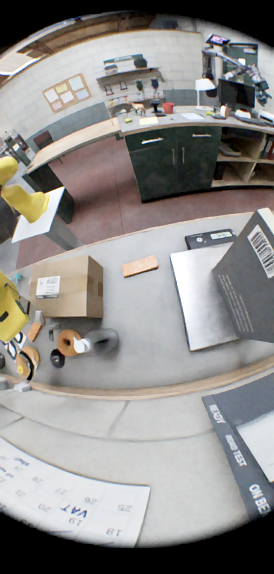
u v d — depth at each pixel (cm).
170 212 159.0
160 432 19.0
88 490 5.6
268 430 7.6
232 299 33.0
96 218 177.7
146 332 44.5
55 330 50.6
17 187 53.4
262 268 19.0
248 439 8.0
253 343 36.4
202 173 127.7
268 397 13.2
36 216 70.6
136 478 8.5
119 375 42.2
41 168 122.2
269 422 8.8
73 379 44.3
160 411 26.9
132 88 141.9
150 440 17.3
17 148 85.4
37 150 230.4
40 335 51.4
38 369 47.6
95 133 91.8
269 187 141.2
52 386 42.6
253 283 22.6
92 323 48.6
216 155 104.7
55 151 97.3
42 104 130.9
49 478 6.1
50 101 131.0
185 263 43.5
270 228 14.8
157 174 128.1
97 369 44.0
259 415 10.6
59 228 91.7
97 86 128.4
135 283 49.5
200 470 8.0
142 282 49.1
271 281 17.5
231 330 35.6
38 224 70.6
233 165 146.7
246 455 5.6
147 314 46.0
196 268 42.4
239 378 30.0
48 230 66.9
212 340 36.1
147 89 145.4
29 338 50.4
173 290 46.4
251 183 138.6
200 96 151.5
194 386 33.4
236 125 69.5
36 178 115.2
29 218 69.4
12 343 52.3
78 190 204.6
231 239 42.8
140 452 14.0
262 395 14.5
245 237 20.9
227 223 48.7
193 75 103.4
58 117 173.3
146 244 52.6
